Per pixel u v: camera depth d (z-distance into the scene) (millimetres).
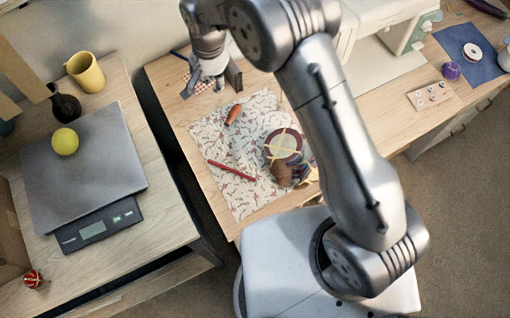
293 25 276
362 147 327
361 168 329
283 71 312
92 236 717
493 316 1378
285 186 869
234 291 1265
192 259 1063
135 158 760
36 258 716
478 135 1757
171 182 785
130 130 840
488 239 1528
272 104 985
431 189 1645
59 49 835
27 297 679
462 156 1710
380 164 335
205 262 1405
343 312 479
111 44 922
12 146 833
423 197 1630
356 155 326
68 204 720
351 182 331
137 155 764
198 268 1395
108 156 764
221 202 877
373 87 1004
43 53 815
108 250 725
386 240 352
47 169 754
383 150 923
